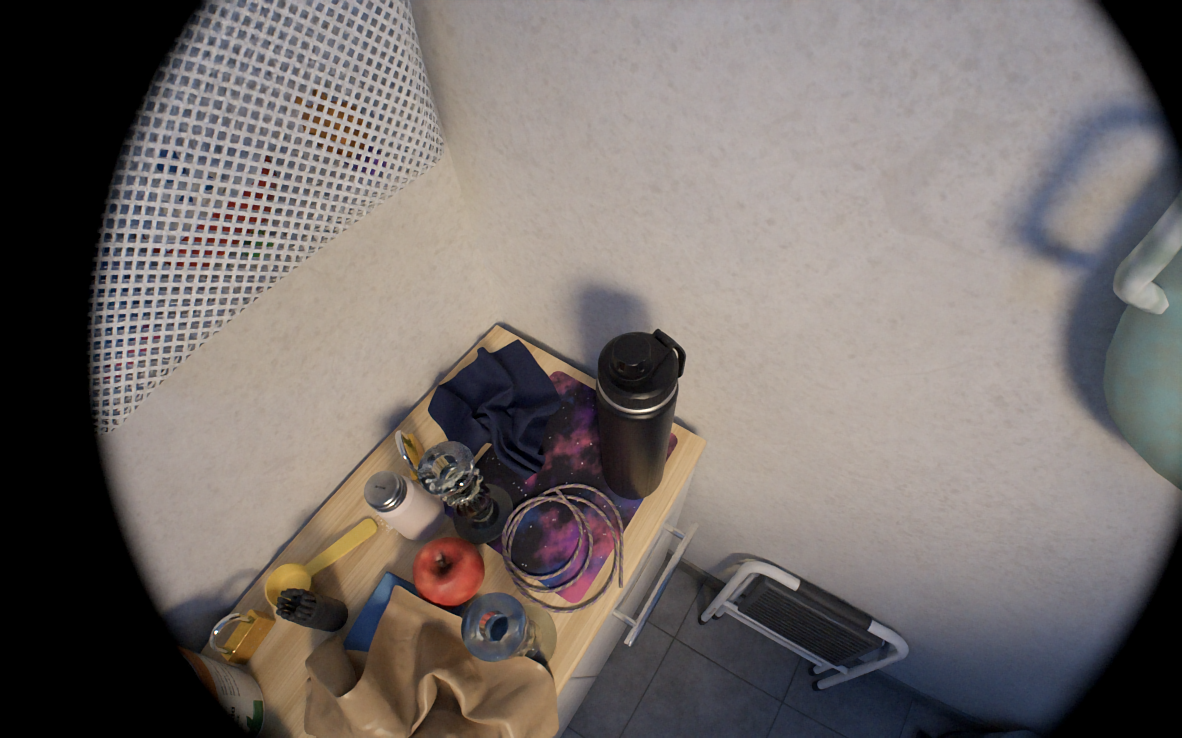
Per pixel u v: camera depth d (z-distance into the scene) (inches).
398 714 15.64
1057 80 8.03
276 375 17.05
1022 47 8.01
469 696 16.38
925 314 13.47
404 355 23.03
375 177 12.02
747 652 45.44
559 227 19.66
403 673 17.10
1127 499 13.62
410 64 11.33
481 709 16.36
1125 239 9.14
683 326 19.99
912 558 23.67
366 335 20.34
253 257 10.16
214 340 14.29
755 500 28.47
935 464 17.72
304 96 9.37
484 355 25.32
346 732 14.89
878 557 25.52
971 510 18.46
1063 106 8.27
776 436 22.24
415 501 19.03
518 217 20.68
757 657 45.19
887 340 14.89
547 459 23.45
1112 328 10.59
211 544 16.87
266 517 19.13
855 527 24.45
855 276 13.87
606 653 36.09
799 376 18.36
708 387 22.33
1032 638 23.11
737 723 41.77
